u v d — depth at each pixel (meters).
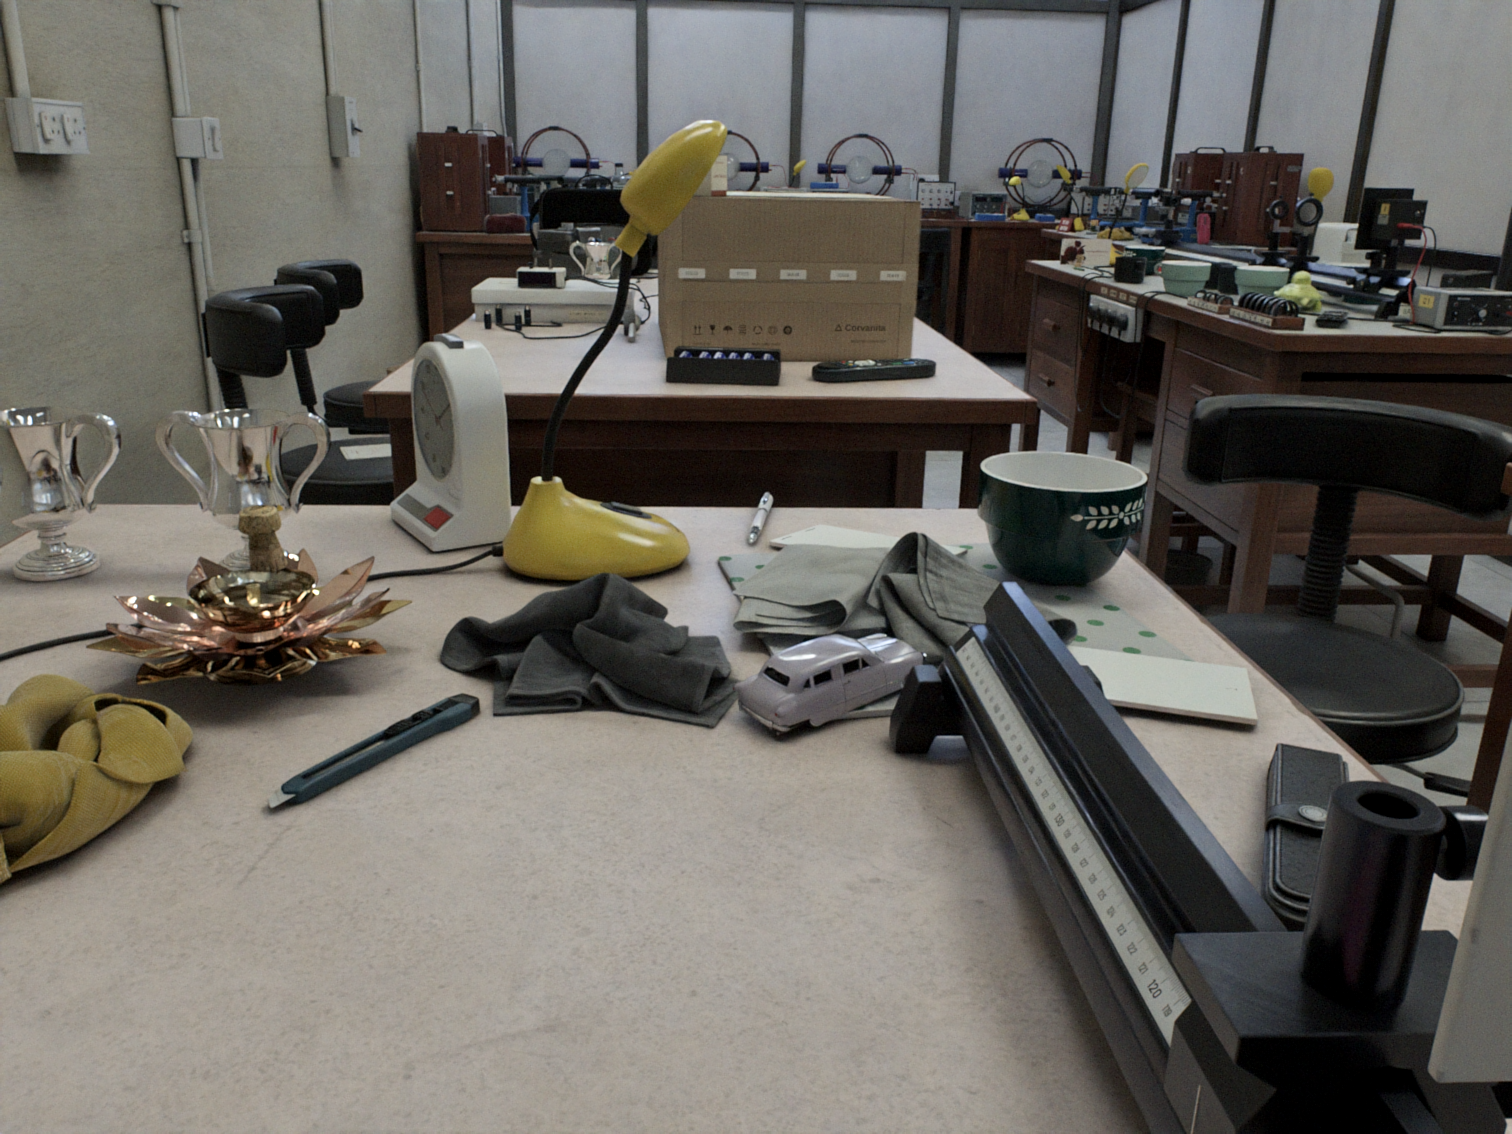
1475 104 4.063
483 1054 0.415
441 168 4.812
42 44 2.094
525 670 0.696
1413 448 1.609
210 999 0.439
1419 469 1.607
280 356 2.044
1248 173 5.025
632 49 7.304
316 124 3.636
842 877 0.523
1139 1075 0.357
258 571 0.734
